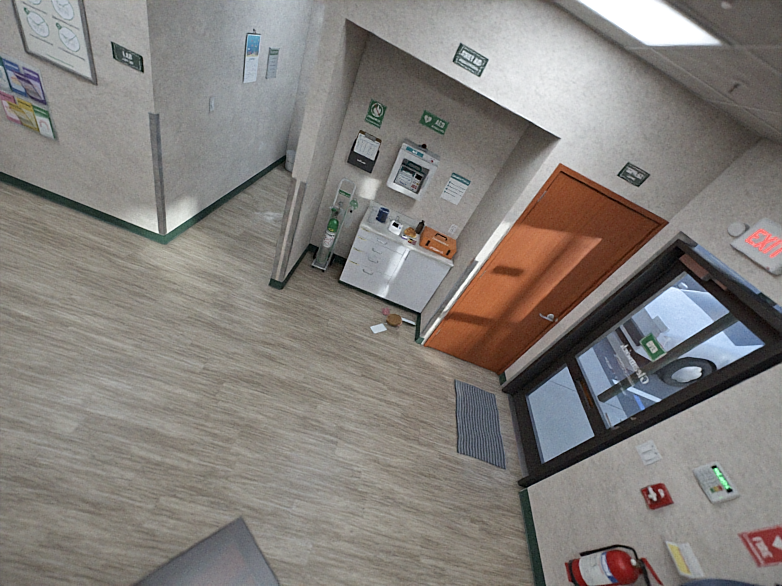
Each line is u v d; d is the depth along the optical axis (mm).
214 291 2887
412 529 2162
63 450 1740
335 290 3559
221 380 2351
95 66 2153
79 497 1639
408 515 2215
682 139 2031
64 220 2777
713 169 2117
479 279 2881
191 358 2376
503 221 2511
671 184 2204
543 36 1798
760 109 1542
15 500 1546
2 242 2418
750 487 1435
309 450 2254
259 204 4143
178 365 2302
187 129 2709
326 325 3141
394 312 3703
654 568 1646
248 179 4276
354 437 2453
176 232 3151
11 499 1543
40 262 2427
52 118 2404
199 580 991
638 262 2472
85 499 1643
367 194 3355
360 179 3263
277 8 3303
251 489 1957
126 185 2693
